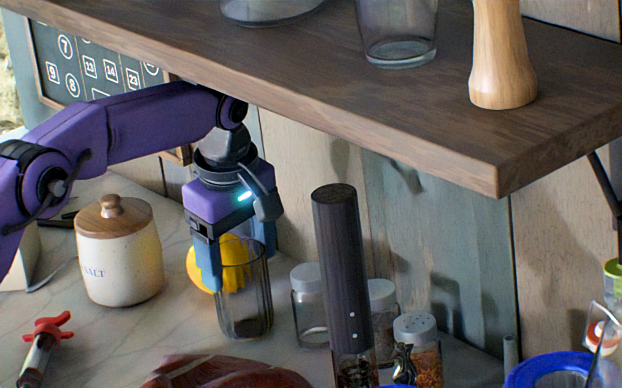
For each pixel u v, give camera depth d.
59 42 2.333
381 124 1.402
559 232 1.664
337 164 1.928
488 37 1.380
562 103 1.396
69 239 2.202
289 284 2.024
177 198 2.255
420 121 1.397
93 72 2.287
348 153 1.902
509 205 1.711
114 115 1.625
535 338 1.757
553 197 1.652
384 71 1.503
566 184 1.630
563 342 1.723
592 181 1.599
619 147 1.539
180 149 2.167
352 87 1.479
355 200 1.654
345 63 1.531
